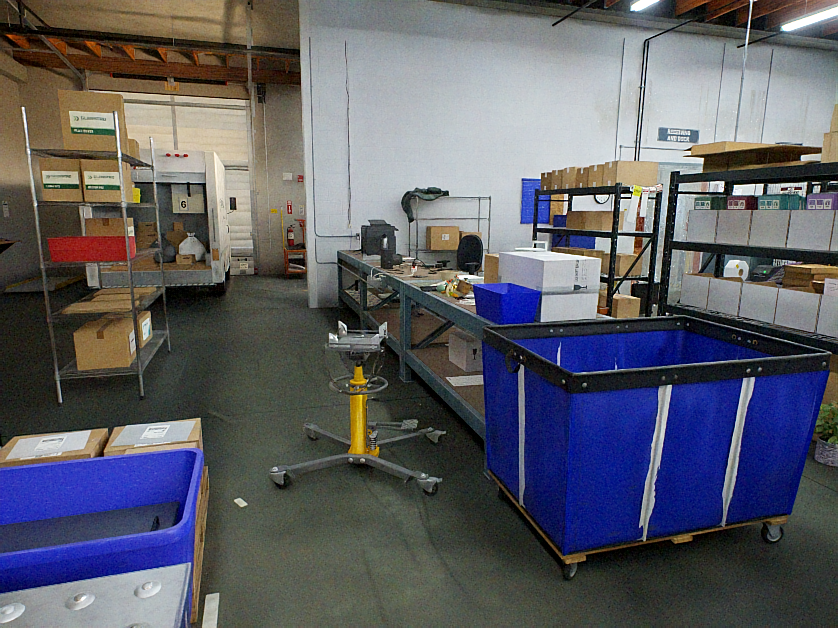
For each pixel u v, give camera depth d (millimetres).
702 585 2221
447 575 2269
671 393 2092
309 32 7674
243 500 2839
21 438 2572
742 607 2099
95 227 4480
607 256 6847
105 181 4020
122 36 9723
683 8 8149
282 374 5016
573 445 2015
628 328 2956
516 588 2194
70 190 4012
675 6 8298
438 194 8139
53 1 8230
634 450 2072
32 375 4921
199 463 1722
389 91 8152
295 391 4550
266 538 2513
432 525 2628
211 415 4005
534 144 8984
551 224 9295
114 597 1003
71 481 1728
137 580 1049
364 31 7889
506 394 2486
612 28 8990
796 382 2263
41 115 10885
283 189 12480
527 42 8620
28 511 1701
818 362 2246
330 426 3820
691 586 2214
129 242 4254
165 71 11319
